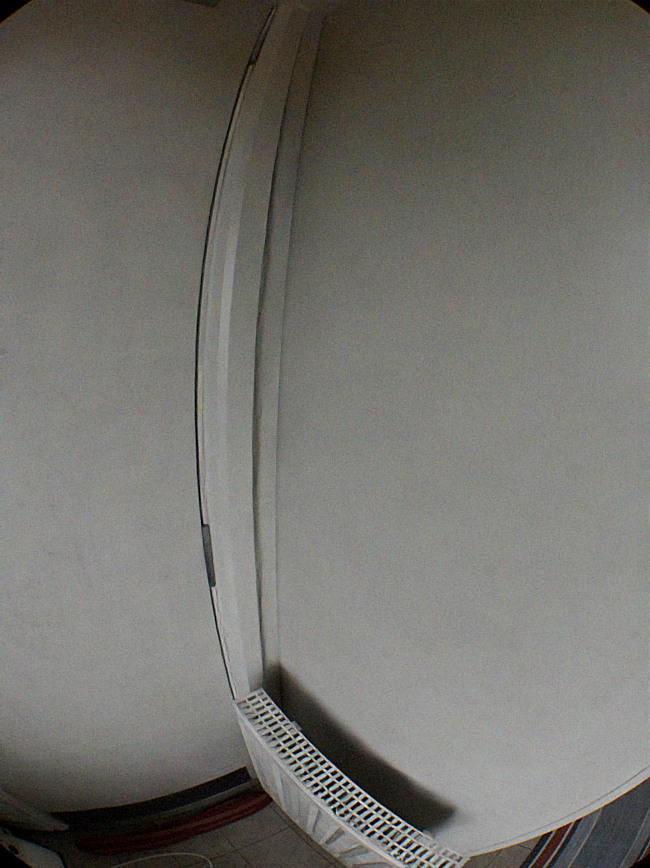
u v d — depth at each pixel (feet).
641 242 0.351
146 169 0.763
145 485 1.076
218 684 1.481
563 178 0.436
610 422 0.482
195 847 0.923
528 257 0.562
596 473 0.511
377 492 0.997
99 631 0.987
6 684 0.606
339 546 1.165
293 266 1.220
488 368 0.687
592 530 0.516
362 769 1.218
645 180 0.283
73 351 0.808
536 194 0.500
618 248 0.397
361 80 0.771
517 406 0.643
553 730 0.499
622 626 0.428
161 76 0.589
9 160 0.385
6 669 0.629
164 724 1.249
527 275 0.574
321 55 0.892
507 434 0.668
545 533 0.603
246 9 0.544
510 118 0.464
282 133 1.036
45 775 0.567
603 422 0.494
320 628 1.332
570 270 0.495
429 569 0.862
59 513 0.856
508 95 0.432
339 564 1.176
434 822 0.776
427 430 0.838
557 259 0.511
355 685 1.179
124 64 0.452
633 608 0.415
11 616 0.697
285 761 0.950
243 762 1.816
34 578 0.787
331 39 0.811
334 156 0.961
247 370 1.208
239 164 0.951
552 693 0.535
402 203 0.788
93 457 0.925
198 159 0.870
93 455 0.924
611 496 0.484
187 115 0.755
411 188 0.753
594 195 0.396
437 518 0.833
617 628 0.437
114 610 1.035
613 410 0.474
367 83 0.756
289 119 1.026
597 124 0.302
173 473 1.145
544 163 0.455
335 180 0.977
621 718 0.347
